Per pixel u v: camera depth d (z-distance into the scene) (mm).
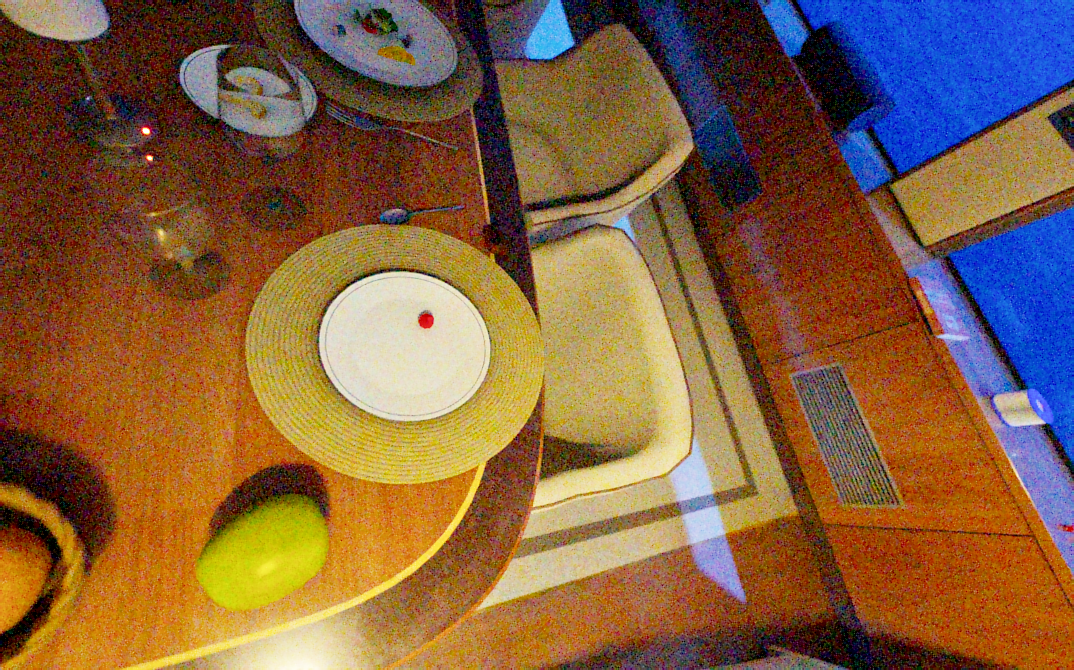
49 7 354
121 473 389
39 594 321
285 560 342
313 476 450
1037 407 1206
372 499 464
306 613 404
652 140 981
